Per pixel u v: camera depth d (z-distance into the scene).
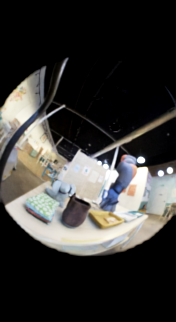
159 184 2.281
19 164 1.277
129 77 0.566
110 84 1.178
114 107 2.079
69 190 0.434
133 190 2.648
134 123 2.234
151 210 1.564
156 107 0.931
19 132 0.083
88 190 2.294
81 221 0.165
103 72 0.729
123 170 0.353
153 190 2.503
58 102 2.589
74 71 0.755
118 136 3.460
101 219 0.310
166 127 1.146
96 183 2.524
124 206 2.403
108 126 3.189
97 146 5.432
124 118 2.316
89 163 2.630
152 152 2.815
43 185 0.445
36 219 0.074
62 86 1.567
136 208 1.736
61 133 6.099
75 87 1.631
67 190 0.393
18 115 1.275
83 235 0.106
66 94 2.064
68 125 4.499
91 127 3.811
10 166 0.457
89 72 0.802
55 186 0.346
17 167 1.013
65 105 2.740
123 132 3.033
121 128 2.886
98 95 1.826
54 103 2.755
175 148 1.191
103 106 2.258
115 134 3.446
